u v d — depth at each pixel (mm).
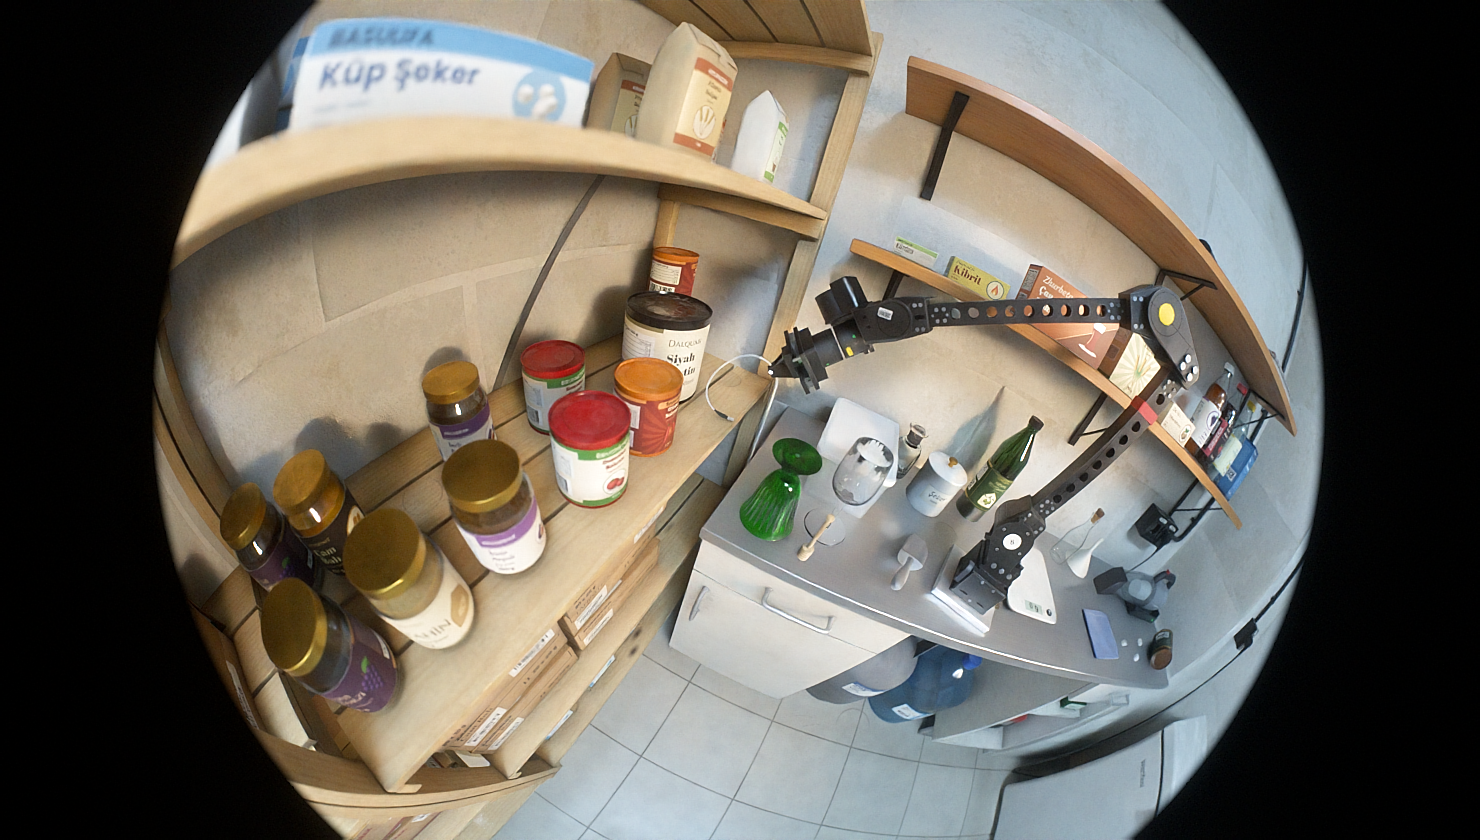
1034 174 399
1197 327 278
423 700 145
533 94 111
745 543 505
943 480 596
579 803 465
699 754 713
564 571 325
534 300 536
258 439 124
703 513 930
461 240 353
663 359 564
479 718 251
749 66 520
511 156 91
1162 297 174
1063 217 406
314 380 204
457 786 139
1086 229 388
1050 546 622
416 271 307
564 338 663
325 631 81
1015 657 367
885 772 682
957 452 727
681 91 239
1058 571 549
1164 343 185
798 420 825
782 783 654
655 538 706
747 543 506
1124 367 351
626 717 767
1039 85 289
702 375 748
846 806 573
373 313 268
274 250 97
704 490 1001
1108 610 437
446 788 119
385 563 144
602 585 524
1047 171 358
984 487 611
